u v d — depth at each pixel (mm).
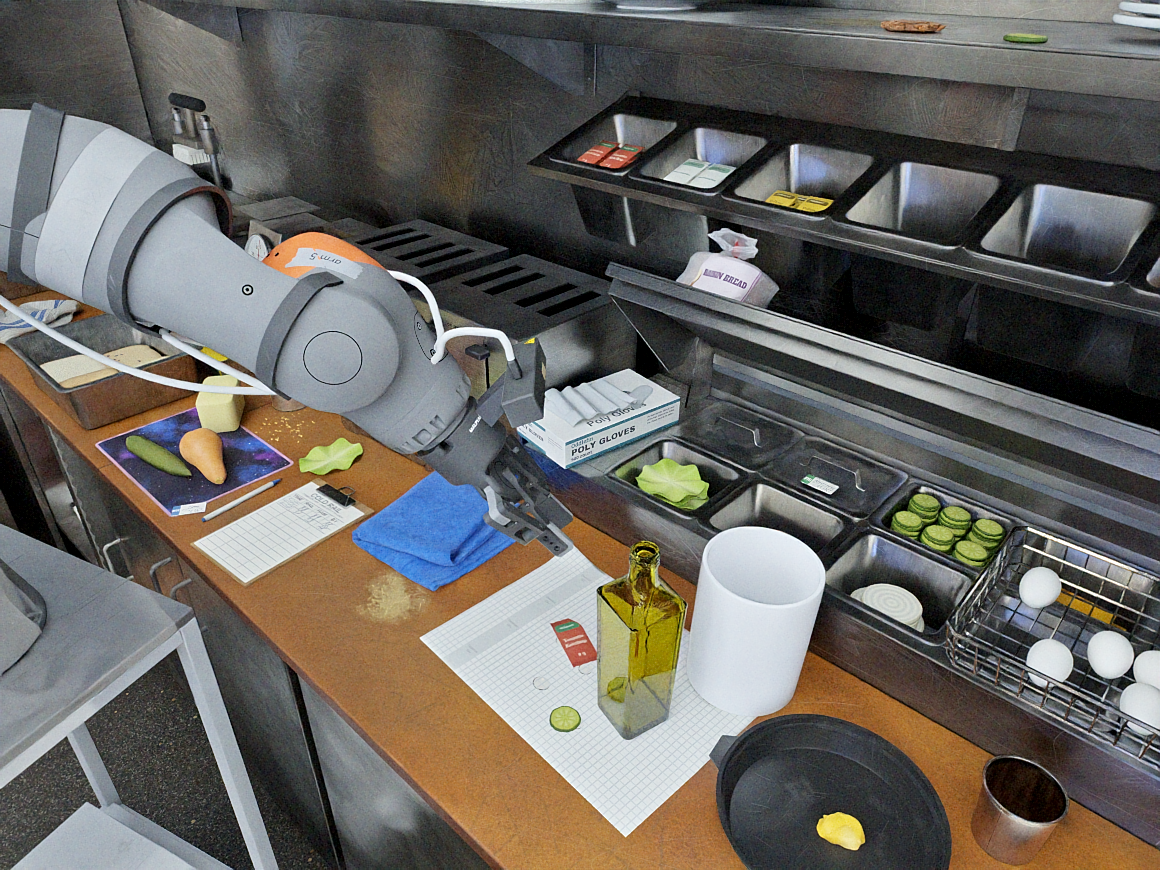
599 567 1192
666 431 1360
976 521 1146
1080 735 841
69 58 2598
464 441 728
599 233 1349
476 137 1711
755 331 995
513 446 831
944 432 1191
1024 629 962
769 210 1046
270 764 1503
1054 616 984
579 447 1259
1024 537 1121
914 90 1086
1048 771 810
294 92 2124
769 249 1115
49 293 2102
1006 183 975
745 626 887
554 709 965
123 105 2756
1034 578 984
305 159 2213
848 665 1019
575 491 1272
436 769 899
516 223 1727
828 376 1144
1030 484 1130
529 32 1100
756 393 1400
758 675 921
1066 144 991
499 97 1620
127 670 1008
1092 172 966
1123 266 830
